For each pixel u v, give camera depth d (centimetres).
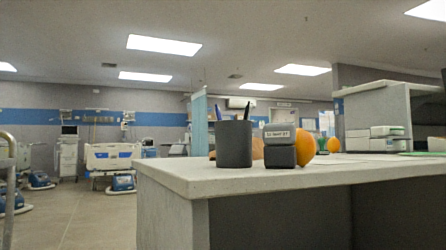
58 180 669.1
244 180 41.3
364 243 140.1
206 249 42.3
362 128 143.0
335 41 471.9
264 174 43.0
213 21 389.9
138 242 100.4
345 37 454.0
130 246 215.3
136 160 97.7
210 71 644.7
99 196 444.8
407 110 121.1
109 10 352.1
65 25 390.1
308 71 659.7
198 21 389.1
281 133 50.6
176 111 801.7
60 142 636.8
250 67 618.4
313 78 732.9
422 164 58.9
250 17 379.7
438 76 694.7
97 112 715.8
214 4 343.4
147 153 707.8
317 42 476.0
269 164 51.4
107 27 402.4
